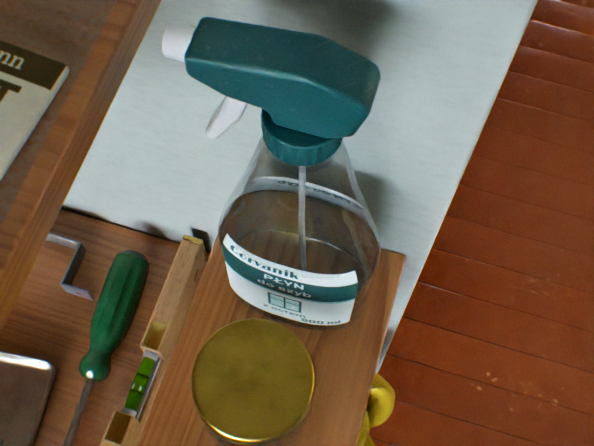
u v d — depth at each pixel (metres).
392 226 0.491
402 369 2.011
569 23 2.502
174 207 0.570
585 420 1.964
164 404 0.476
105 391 0.578
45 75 0.281
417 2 0.308
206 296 0.506
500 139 2.312
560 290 2.112
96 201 0.607
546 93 2.385
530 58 2.440
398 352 2.030
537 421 1.961
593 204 2.225
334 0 0.322
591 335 2.059
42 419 0.568
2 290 0.258
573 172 2.269
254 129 0.435
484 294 2.103
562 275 2.130
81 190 0.596
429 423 1.954
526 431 1.950
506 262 2.144
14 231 0.261
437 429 1.948
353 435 0.470
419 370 2.011
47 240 0.627
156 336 0.555
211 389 0.398
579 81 2.406
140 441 0.466
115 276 0.583
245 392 0.397
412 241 0.501
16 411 0.569
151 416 0.472
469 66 0.333
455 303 2.090
